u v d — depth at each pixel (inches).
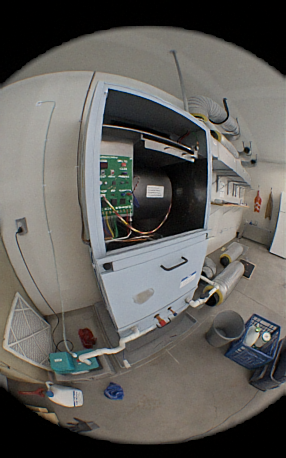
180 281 20.81
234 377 9.72
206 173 18.75
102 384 12.30
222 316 27.95
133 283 14.49
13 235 19.60
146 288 16.16
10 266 18.83
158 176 20.79
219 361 17.22
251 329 18.17
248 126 34.43
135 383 14.16
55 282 30.69
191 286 24.58
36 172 19.56
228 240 104.31
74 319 32.55
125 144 12.11
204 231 19.86
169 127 16.92
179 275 19.87
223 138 32.67
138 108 11.09
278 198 70.37
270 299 32.30
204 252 22.68
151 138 12.30
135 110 11.59
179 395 9.62
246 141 52.89
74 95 14.02
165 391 11.48
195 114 25.20
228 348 20.22
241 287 46.33
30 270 24.72
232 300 40.14
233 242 102.09
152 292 17.24
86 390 8.89
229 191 78.17
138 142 12.10
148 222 38.76
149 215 23.99
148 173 19.91
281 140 25.86
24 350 7.71
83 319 33.60
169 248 16.13
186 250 18.60
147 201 20.45
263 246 89.72
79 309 37.67
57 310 32.60
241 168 49.26
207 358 19.56
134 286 14.75
